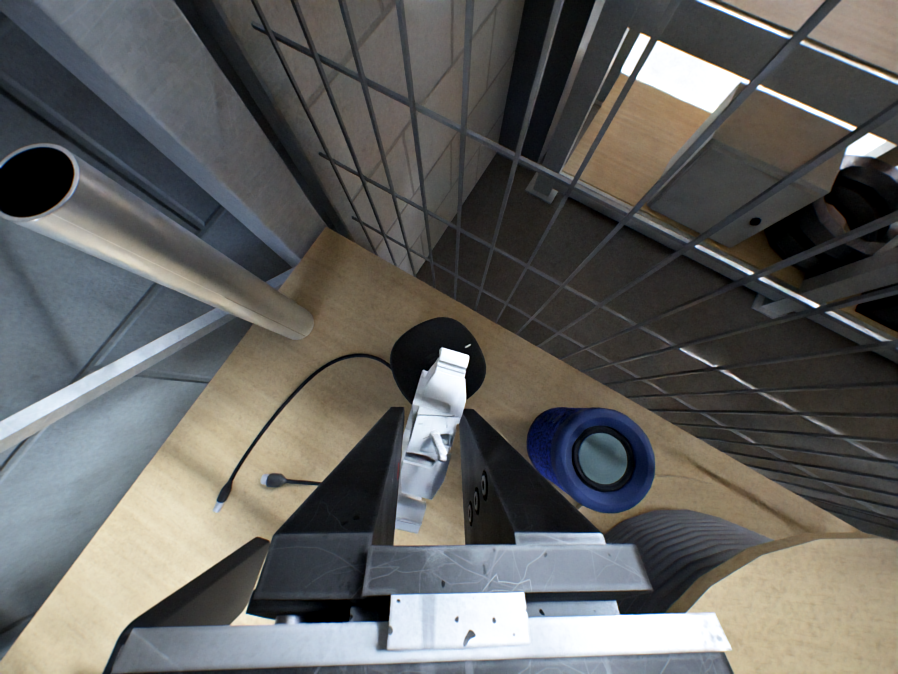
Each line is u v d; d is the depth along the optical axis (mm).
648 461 253
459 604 52
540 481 87
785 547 181
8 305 271
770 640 171
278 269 540
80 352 338
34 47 217
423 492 140
